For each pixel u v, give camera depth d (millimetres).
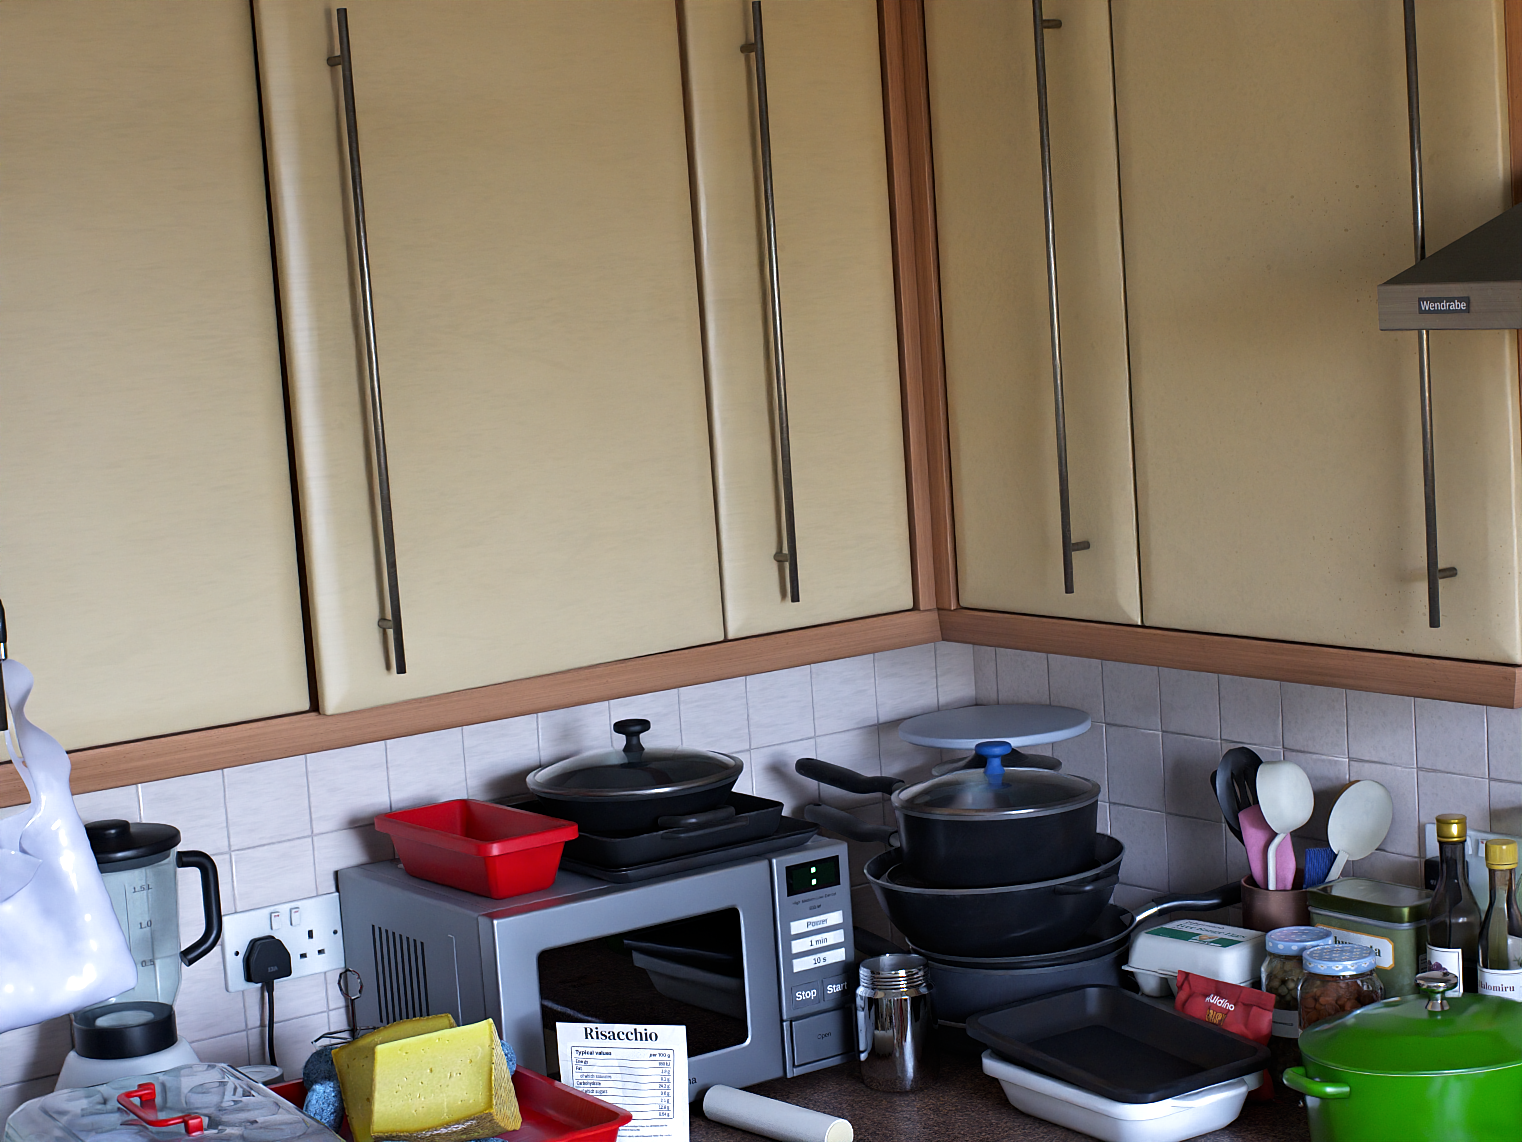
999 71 3050
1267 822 3195
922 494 3228
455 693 2890
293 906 3124
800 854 3085
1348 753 3188
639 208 2977
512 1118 2608
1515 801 3000
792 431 3115
